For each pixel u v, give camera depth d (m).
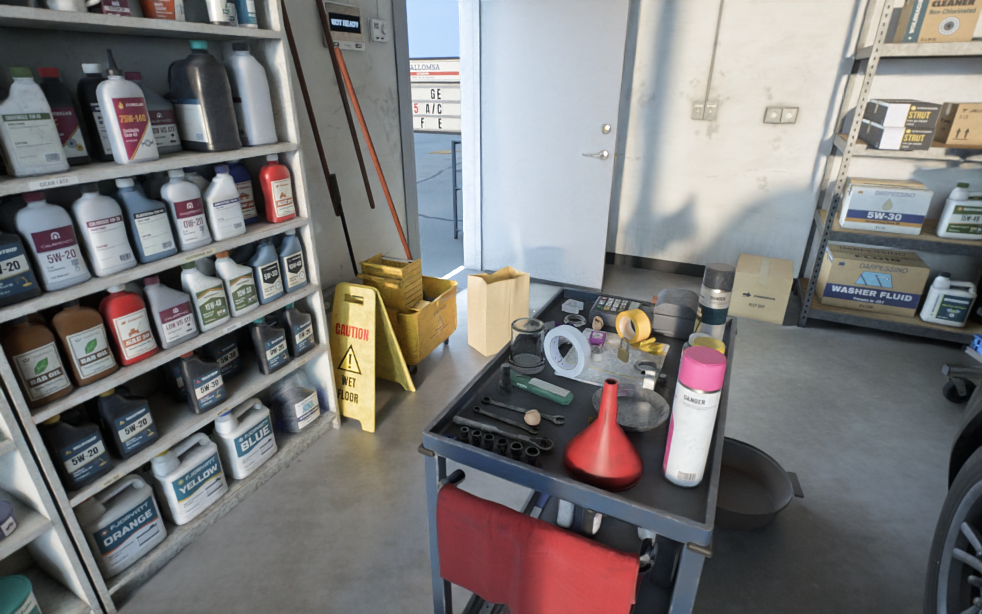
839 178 2.801
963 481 1.368
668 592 1.353
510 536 0.793
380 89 2.551
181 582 1.574
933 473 1.994
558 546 0.751
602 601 0.750
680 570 0.780
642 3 3.474
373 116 2.541
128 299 1.381
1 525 1.219
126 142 1.309
